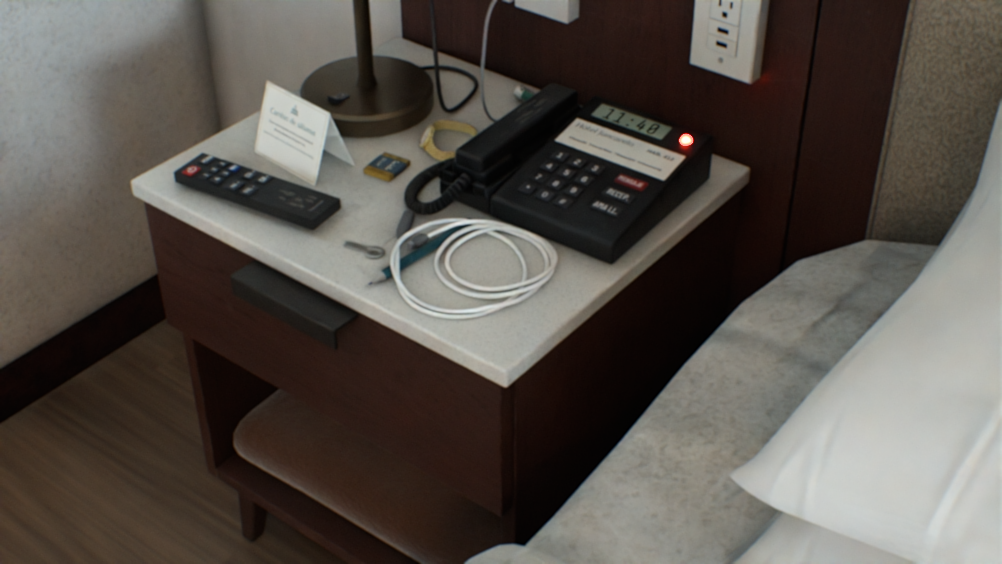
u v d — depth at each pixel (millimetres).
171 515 1808
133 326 2092
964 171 1244
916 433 796
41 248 1907
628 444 1074
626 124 1411
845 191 1388
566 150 1390
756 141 1429
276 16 1882
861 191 1376
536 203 1336
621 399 1417
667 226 1354
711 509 1004
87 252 1978
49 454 1902
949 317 840
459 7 1609
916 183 1285
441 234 1329
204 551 1757
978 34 1174
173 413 1968
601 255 1298
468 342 1211
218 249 1392
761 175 1446
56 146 1862
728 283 1534
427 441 1318
